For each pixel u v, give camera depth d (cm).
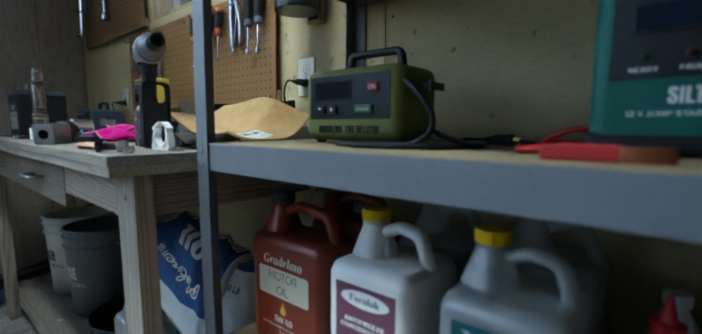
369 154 45.7
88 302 154.6
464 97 85.0
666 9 42.1
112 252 155.2
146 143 84.5
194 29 68.3
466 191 38.2
